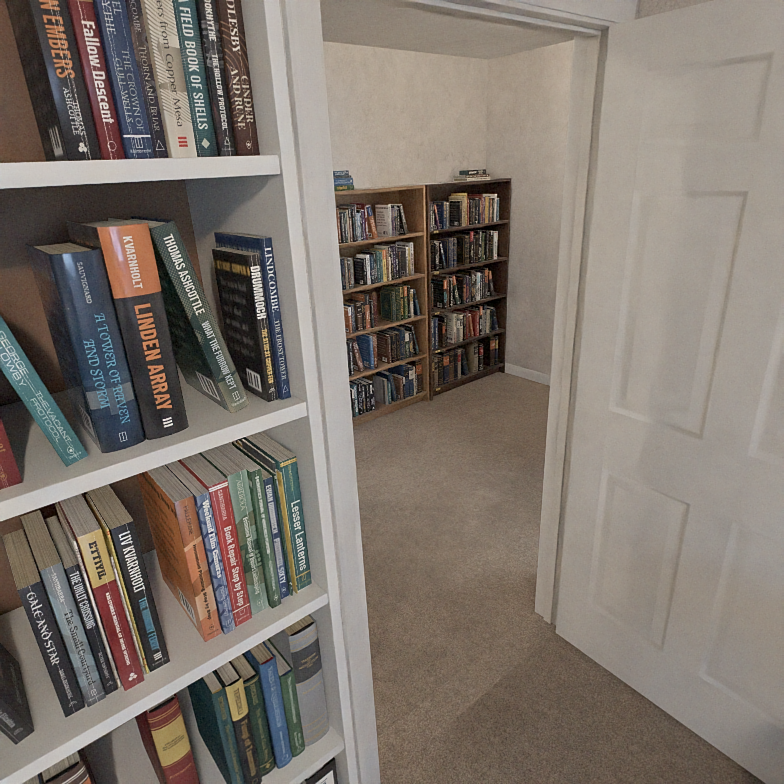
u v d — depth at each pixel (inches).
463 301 170.65
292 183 24.94
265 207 26.54
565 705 74.06
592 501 72.57
